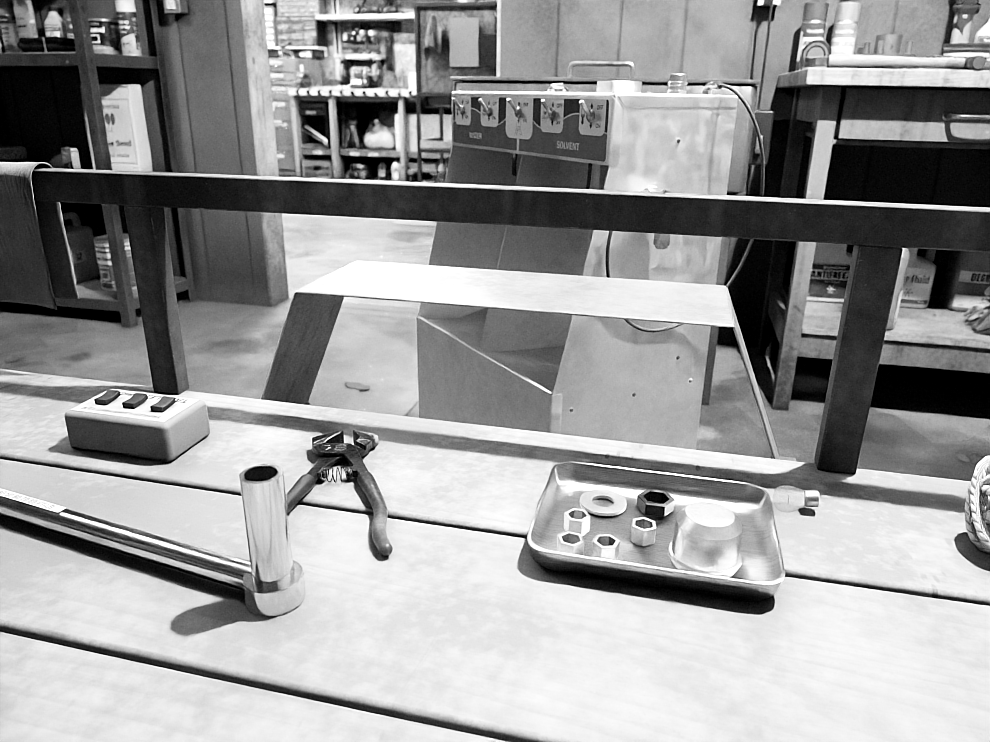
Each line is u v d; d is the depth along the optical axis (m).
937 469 1.757
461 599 0.529
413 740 0.412
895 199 2.333
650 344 1.123
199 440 0.753
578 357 1.055
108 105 2.729
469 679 0.456
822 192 1.863
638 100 0.967
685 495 0.659
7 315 2.853
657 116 0.993
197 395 0.874
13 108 2.989
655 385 1.157
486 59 4.883
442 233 1.381
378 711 0.438
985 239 0.613
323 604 0.521
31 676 0.451
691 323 0.739
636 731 0.420
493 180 1.402
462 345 1.261
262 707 0.432
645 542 0.585
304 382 1.023
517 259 1.217
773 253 2.388
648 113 0.984
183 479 0.685
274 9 7.469
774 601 0.531
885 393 2.210
